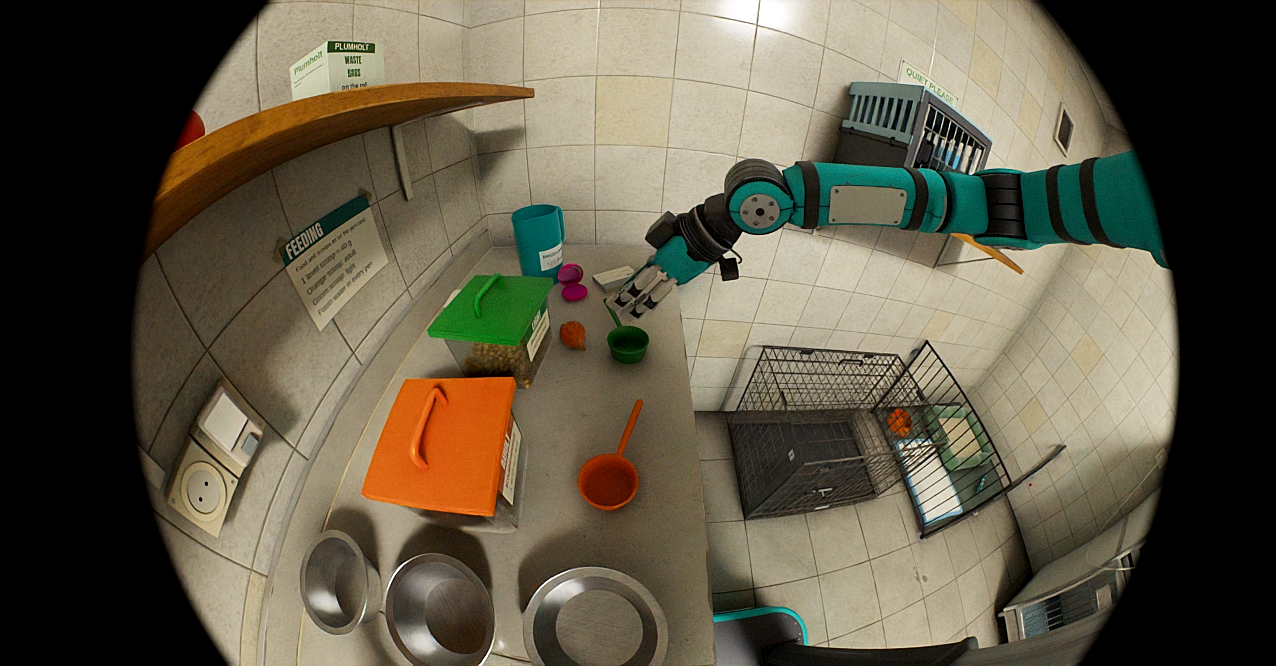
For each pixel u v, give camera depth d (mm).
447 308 416
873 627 757
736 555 1057
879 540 1054
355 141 265
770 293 1064
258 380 170
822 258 951
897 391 1540
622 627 251
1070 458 614
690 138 695
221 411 89
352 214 314
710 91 597
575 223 870
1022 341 1119
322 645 115
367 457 342
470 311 413
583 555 310
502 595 259
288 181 167
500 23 411
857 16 360
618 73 561
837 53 464
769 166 253
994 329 1159
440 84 208
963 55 308
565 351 551
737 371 1363
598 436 432
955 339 1225
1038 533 701
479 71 502
